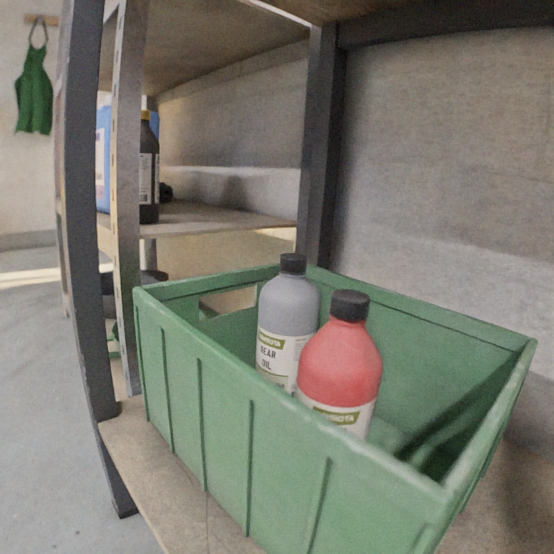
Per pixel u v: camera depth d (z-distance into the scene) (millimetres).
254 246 893
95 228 378
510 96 398
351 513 192
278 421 231
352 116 608
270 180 809
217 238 1026
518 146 406
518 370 260
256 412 249
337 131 599
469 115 450
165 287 418
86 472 583
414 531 158
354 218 645
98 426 435
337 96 575
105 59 762
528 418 439
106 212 682
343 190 654
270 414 230
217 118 943
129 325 525
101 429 427
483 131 439
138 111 445
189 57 786
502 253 450
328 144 593
